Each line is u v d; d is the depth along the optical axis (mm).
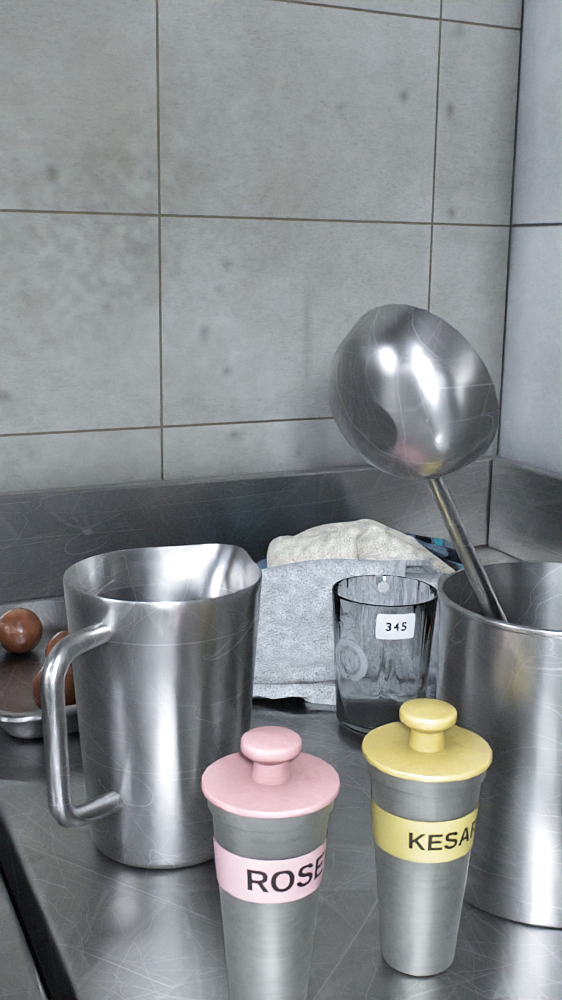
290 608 840
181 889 550
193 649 532
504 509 1186
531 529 1145
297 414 1122
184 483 1053
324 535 910
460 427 396
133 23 975
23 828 606
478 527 1212
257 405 1101
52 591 1018
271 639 817
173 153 1014
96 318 1014
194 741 547
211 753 554
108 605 527
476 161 1151
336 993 474
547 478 1115
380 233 1121
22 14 934
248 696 572
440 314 1171
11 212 963
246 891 436
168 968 489
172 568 624
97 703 548
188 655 532
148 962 493
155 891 548
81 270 999
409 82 1100
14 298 979
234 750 567
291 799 429
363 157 1096
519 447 1202
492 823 522
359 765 689
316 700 783
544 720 500
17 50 938
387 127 1100
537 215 1143
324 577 839
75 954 498
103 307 1015
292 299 1094
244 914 440
